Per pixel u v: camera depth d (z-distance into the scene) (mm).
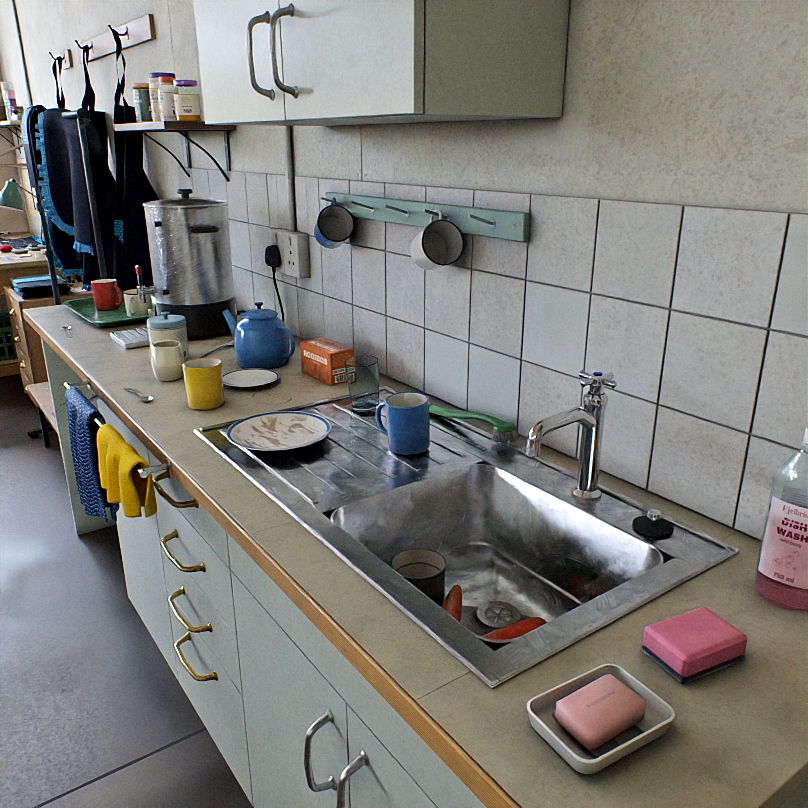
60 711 1948
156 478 1470
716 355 1034
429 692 758
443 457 1311
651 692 724
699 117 992
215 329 2106
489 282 1395
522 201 1282
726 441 1049
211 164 2415
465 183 1407
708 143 989
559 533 1170
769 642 831
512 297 1351
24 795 1700
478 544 1321
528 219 1269
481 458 1307
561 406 1305
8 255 4359
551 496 1172
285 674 1164
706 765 669
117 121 2880
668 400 1115
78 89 3589
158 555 1736
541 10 1095
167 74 2297
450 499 1272
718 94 964
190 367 1577
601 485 1193
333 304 1913
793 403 957
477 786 670
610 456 1234
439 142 1445
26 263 4141
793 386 953
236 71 1446
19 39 4409
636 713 693
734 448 1041
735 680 773
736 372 1014
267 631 1193
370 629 855
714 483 1079
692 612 829
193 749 1824
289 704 1177
